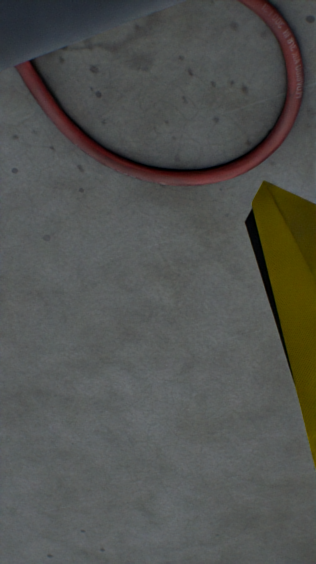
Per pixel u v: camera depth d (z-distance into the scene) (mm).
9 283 1391
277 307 76
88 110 1226
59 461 1573
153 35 1161
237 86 1182
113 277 1361
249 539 1615
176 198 1278
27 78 1180
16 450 1573
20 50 180
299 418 1457
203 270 1335
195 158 1243
